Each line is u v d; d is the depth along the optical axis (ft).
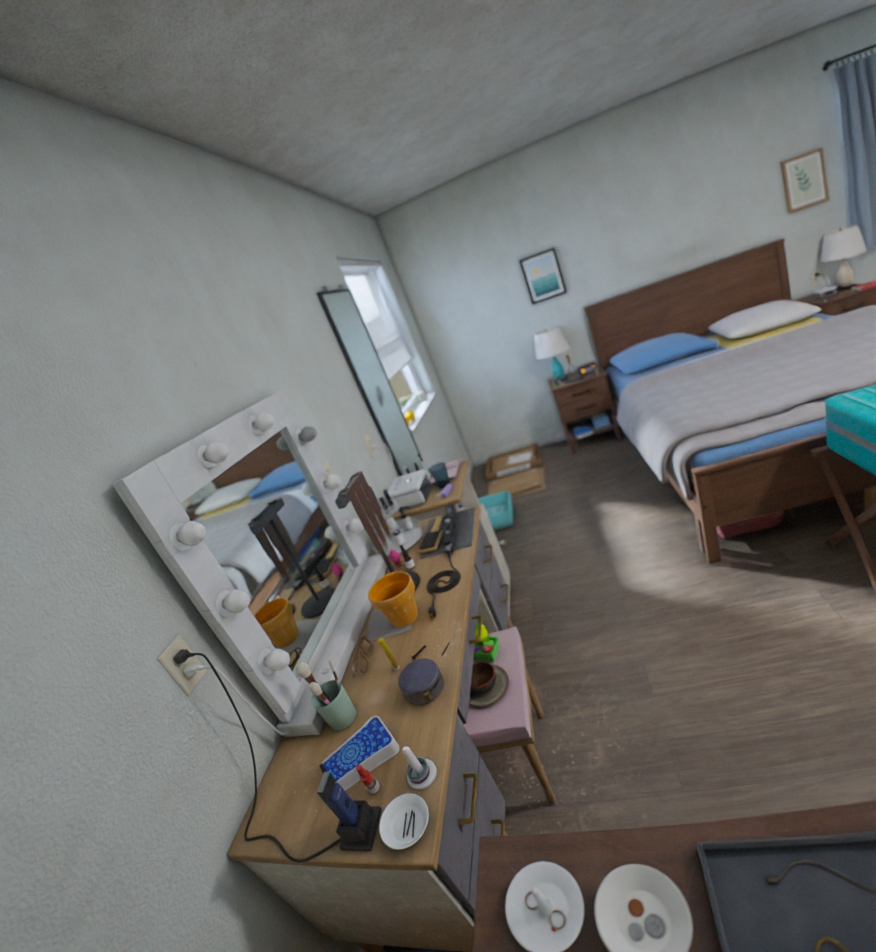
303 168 6.682
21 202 2.662
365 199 9.774
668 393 8.164
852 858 1.403
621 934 1.489
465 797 3.029
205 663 3.115
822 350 7.255
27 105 2.832
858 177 9.046
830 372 6.447
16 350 2.445
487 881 1.848
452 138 8.029
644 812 4.060
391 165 8.220
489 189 10.975
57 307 2.763
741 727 4.385
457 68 5.417
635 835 1.793
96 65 2.990
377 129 6.368
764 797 3.738
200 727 2.904
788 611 5.352
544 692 5.824
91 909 1.945
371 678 3.830
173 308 3.819
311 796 2.944
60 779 2.039
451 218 11.414
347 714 3.403
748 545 6.656
